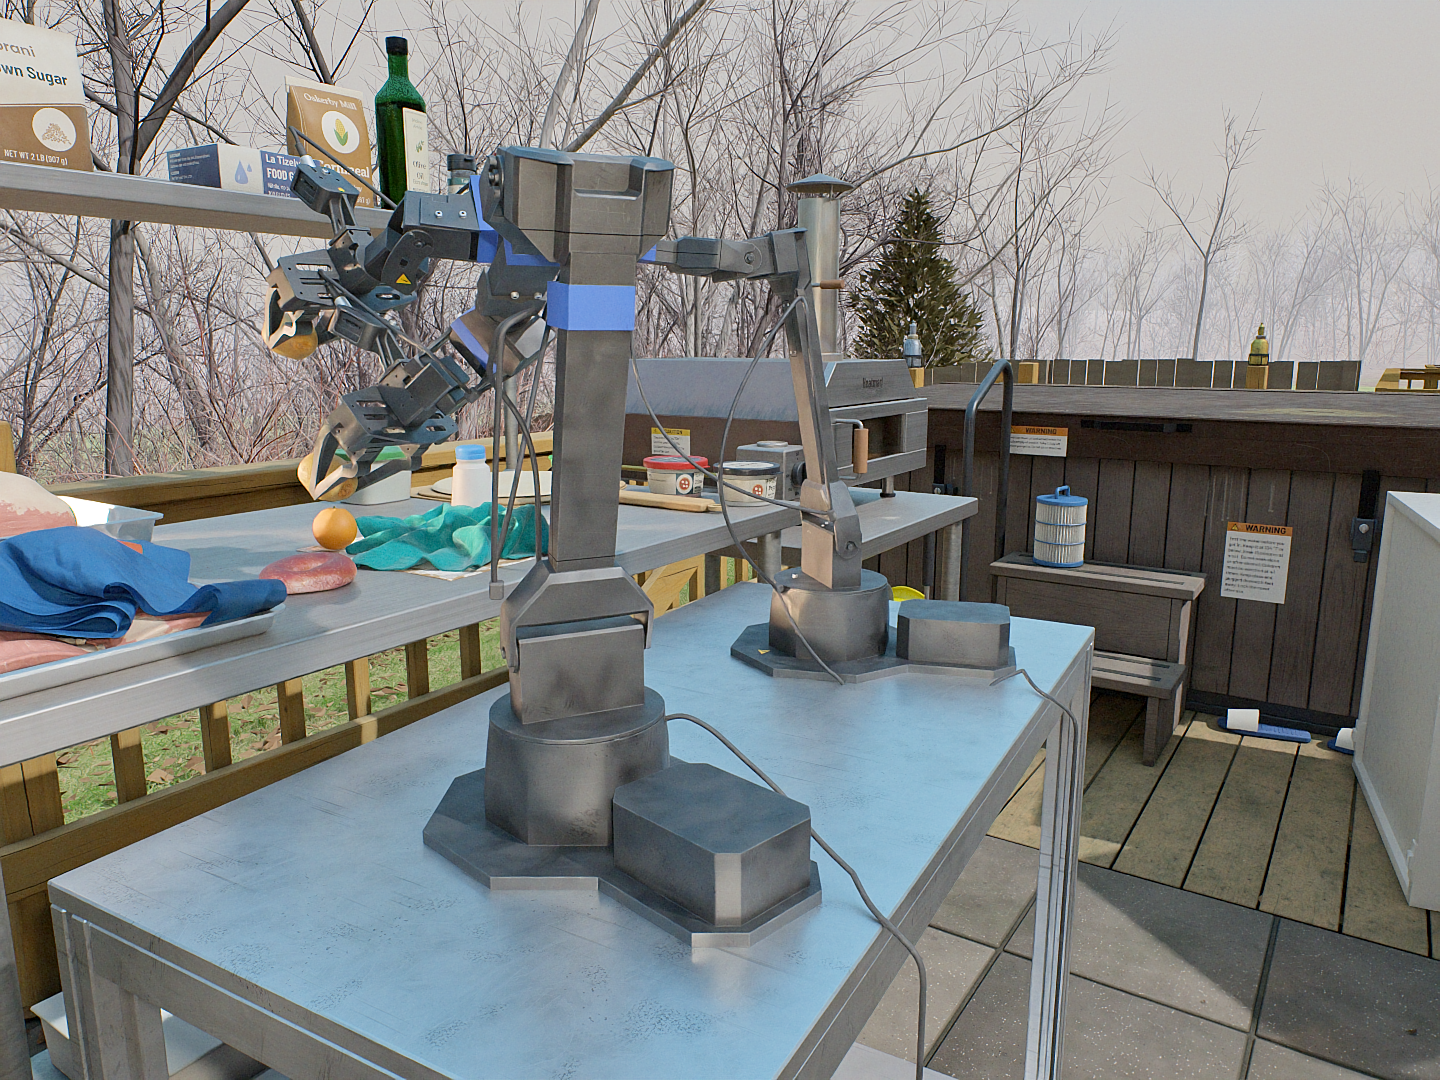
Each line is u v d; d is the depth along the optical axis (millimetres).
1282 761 2780
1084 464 3206
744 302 18884
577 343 595
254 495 1947
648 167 569
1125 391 3810
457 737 862
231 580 1056
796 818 601
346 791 759
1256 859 2255
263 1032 542
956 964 1877
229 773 1967
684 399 1892
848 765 805
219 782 1950
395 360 916
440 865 652
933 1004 1764
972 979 1833
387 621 924
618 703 702
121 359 8128
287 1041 532
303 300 898
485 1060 476
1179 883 2155
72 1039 652
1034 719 922
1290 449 2838
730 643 1129
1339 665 2898
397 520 1233
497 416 617
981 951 1917
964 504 2058
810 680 1006
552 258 588
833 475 1045
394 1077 491
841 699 953
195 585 947
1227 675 3071
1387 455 2713
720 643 1129
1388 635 2535
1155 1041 1670
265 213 1264
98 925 609
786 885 594
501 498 1551
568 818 656
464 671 2534
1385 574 2615
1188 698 3161
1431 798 2017
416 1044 486
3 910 706
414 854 666
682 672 1031
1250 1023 1719
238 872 643
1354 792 2596
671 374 1948
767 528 1481
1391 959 1893
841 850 671
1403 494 2547
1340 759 2792
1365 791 2557
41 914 1742
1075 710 1181
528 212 571
